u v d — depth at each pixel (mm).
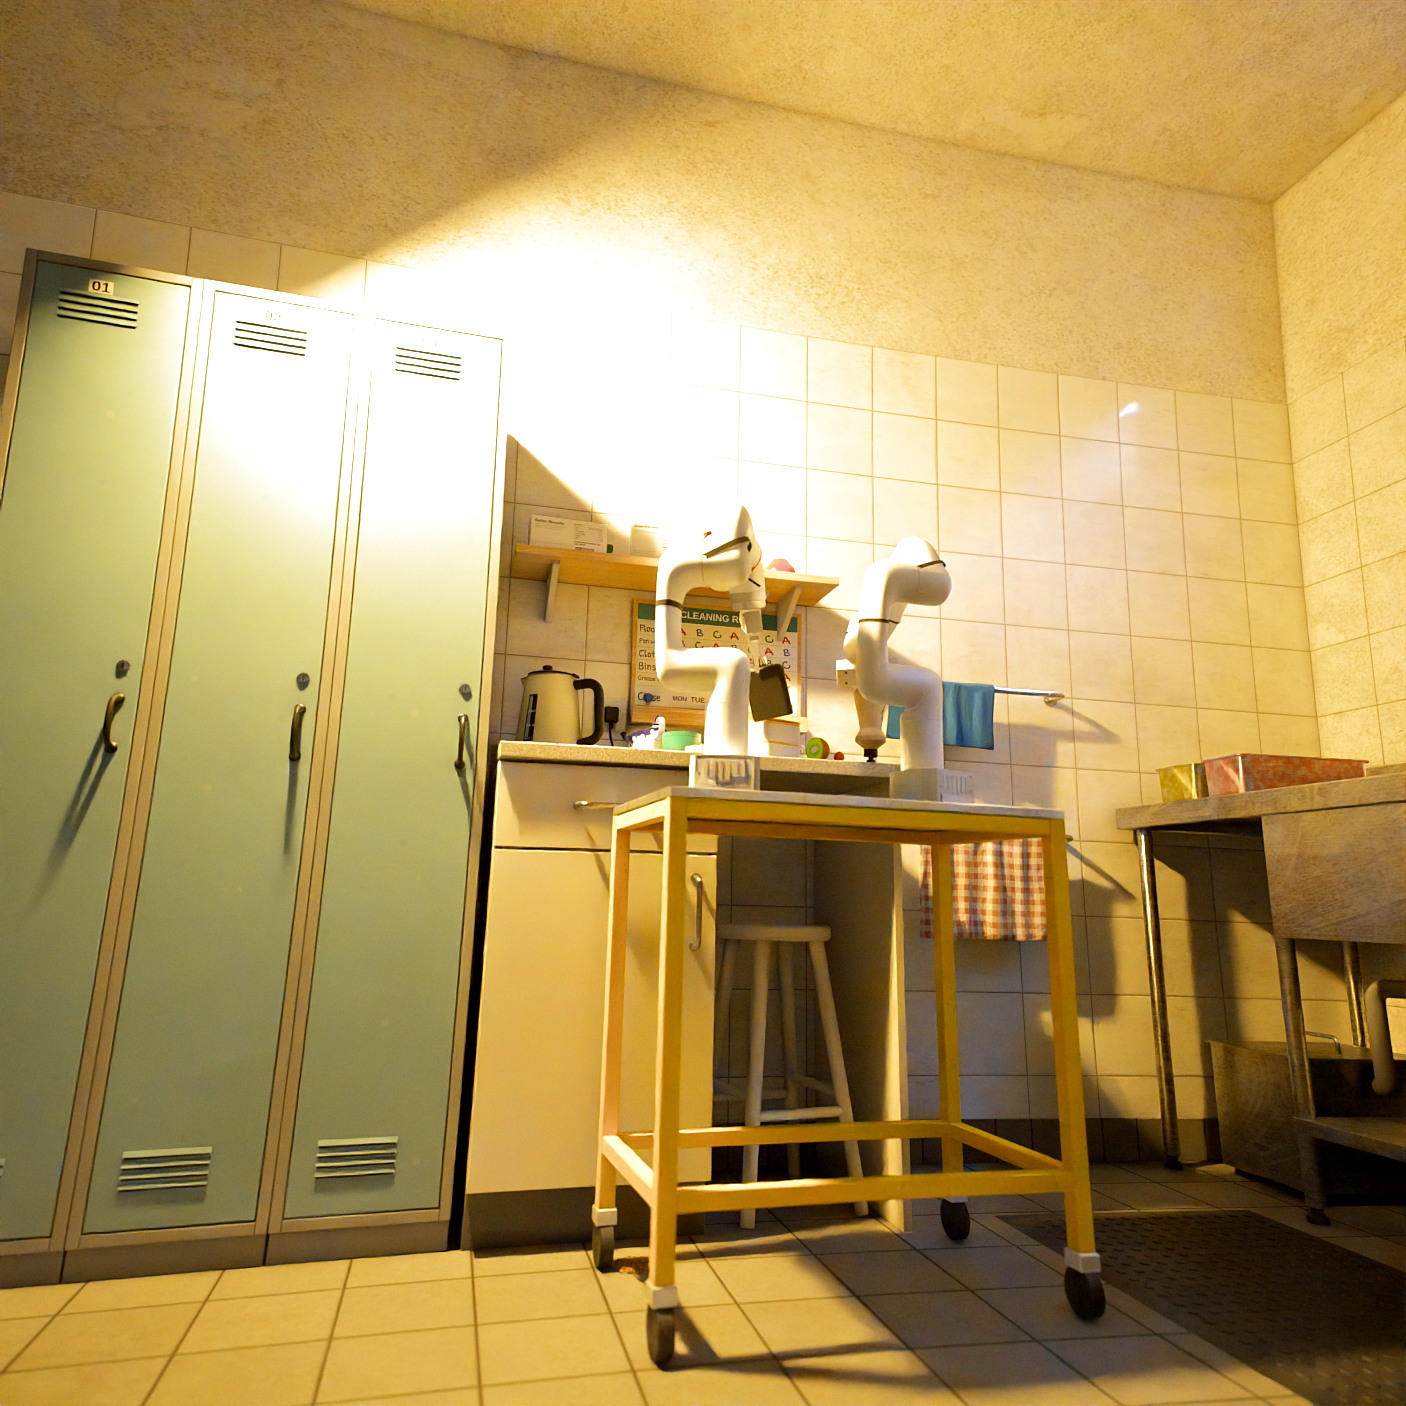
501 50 2891
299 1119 1845
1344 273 3170
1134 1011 2792
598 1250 1782
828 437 2911
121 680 1914
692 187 2958
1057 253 3231
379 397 2135
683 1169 1933
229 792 1919
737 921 2575
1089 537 3059
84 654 1908
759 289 2949
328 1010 1888
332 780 1966
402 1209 1858
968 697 2761
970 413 3043
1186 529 3147
